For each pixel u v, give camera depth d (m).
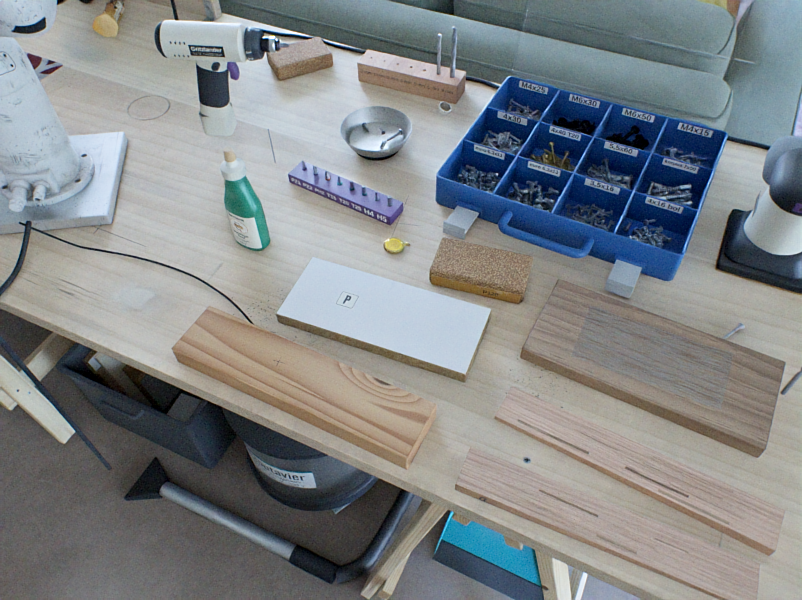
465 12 1.248
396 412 0.691
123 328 0.802
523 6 1.195
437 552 1.413
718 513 0.636
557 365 0.738
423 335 0.765
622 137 0.973
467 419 0.716
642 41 1.136
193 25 0.859
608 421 0.712
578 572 1.187
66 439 1.583
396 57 1.100
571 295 0.796
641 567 0.618
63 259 0.874
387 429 0.679
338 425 0.683
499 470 0.665
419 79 1.067
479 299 0.820
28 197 0.898
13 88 0.806
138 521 1.471
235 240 0.891
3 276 0.857
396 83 1.091
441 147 1.006
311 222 0.910
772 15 1.589
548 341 0.754
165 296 0.832
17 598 1.379
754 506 0.639
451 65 1.044
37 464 1.561
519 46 1.150
